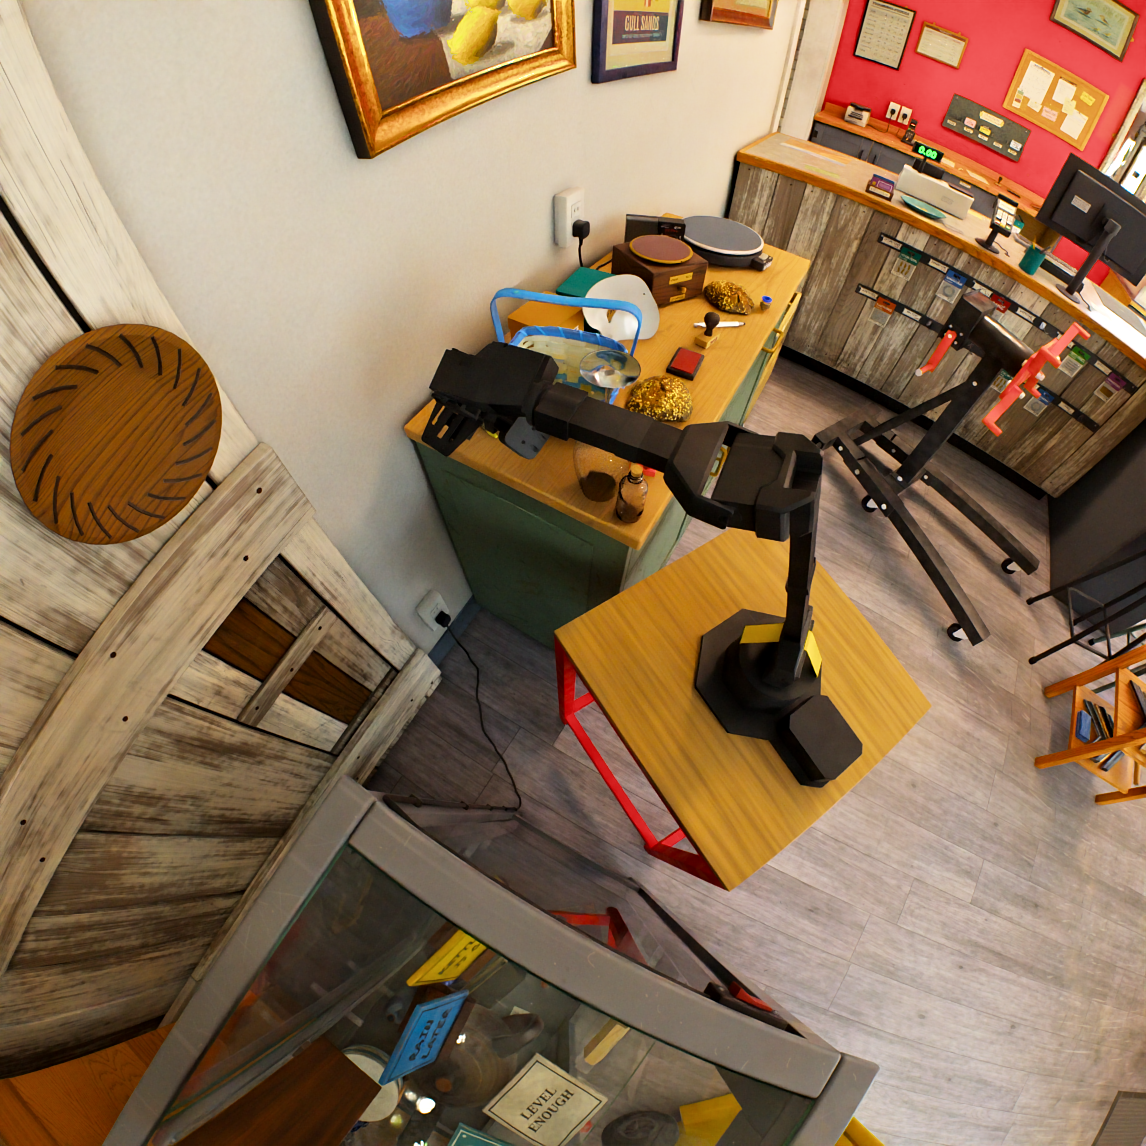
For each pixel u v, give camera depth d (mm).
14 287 205
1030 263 1136
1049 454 1605
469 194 634
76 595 373
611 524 699
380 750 1213
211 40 226
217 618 549
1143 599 1000
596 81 661
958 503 1654
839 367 1997
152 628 458
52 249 216
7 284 198
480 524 974
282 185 394
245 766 754
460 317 794
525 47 497
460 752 1367
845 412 2023
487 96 501
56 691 371
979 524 1621
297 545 665
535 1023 568
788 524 394
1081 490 1575
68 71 149
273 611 691
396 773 1333
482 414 546
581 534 792
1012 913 1059
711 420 798
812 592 792
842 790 642
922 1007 963
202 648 589
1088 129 1312
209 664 607
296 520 609
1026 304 1254
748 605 781
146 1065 474
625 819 1283
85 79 166
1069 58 1054
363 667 1021
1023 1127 658
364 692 1078
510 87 517
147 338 315
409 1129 574
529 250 846
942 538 1715
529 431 558
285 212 418
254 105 307
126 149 238
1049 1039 812
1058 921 1015
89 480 333
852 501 1786
